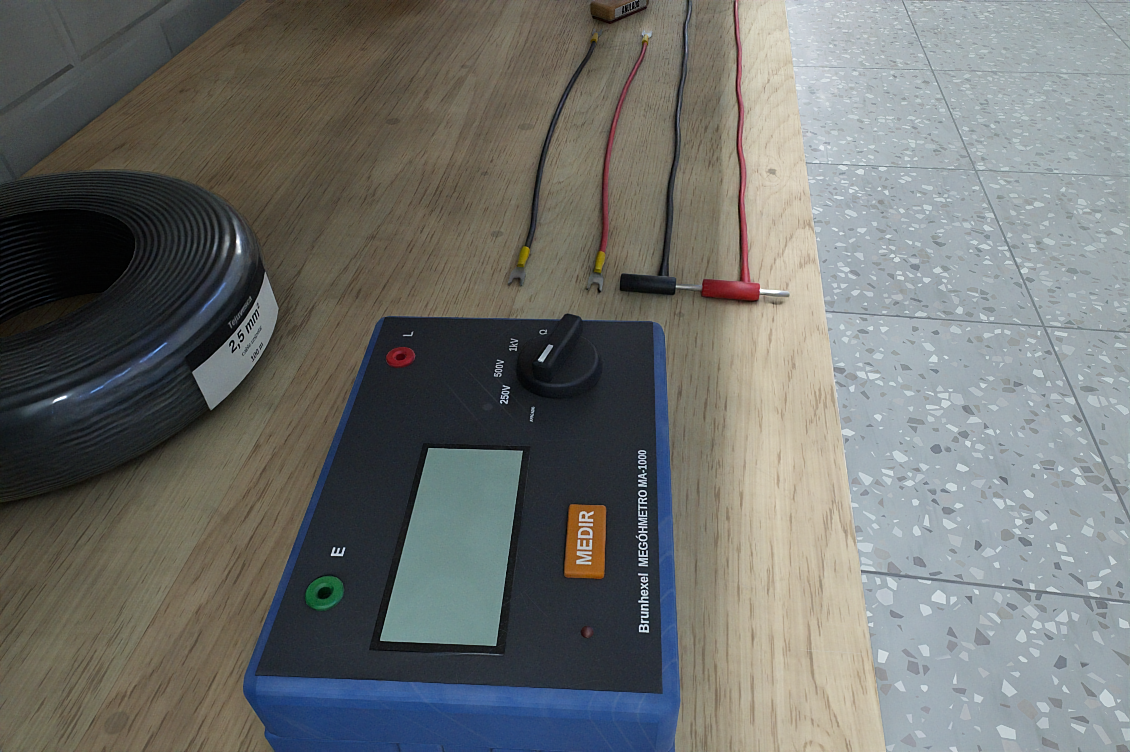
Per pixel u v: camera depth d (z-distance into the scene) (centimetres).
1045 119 106.7
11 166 63.7
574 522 28.7
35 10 64.9
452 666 25.1
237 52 78.6
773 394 42.3
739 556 35.1
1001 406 68.8
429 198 57.8
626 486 30.2
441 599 26.8
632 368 34.9
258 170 61.4
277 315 48.3
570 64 74.7
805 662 31.5
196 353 38.9
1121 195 92.6
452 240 53.8
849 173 98.0
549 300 48.7
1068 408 68.4
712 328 46.4
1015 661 52.2
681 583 34.2
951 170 97.9
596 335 36.6
